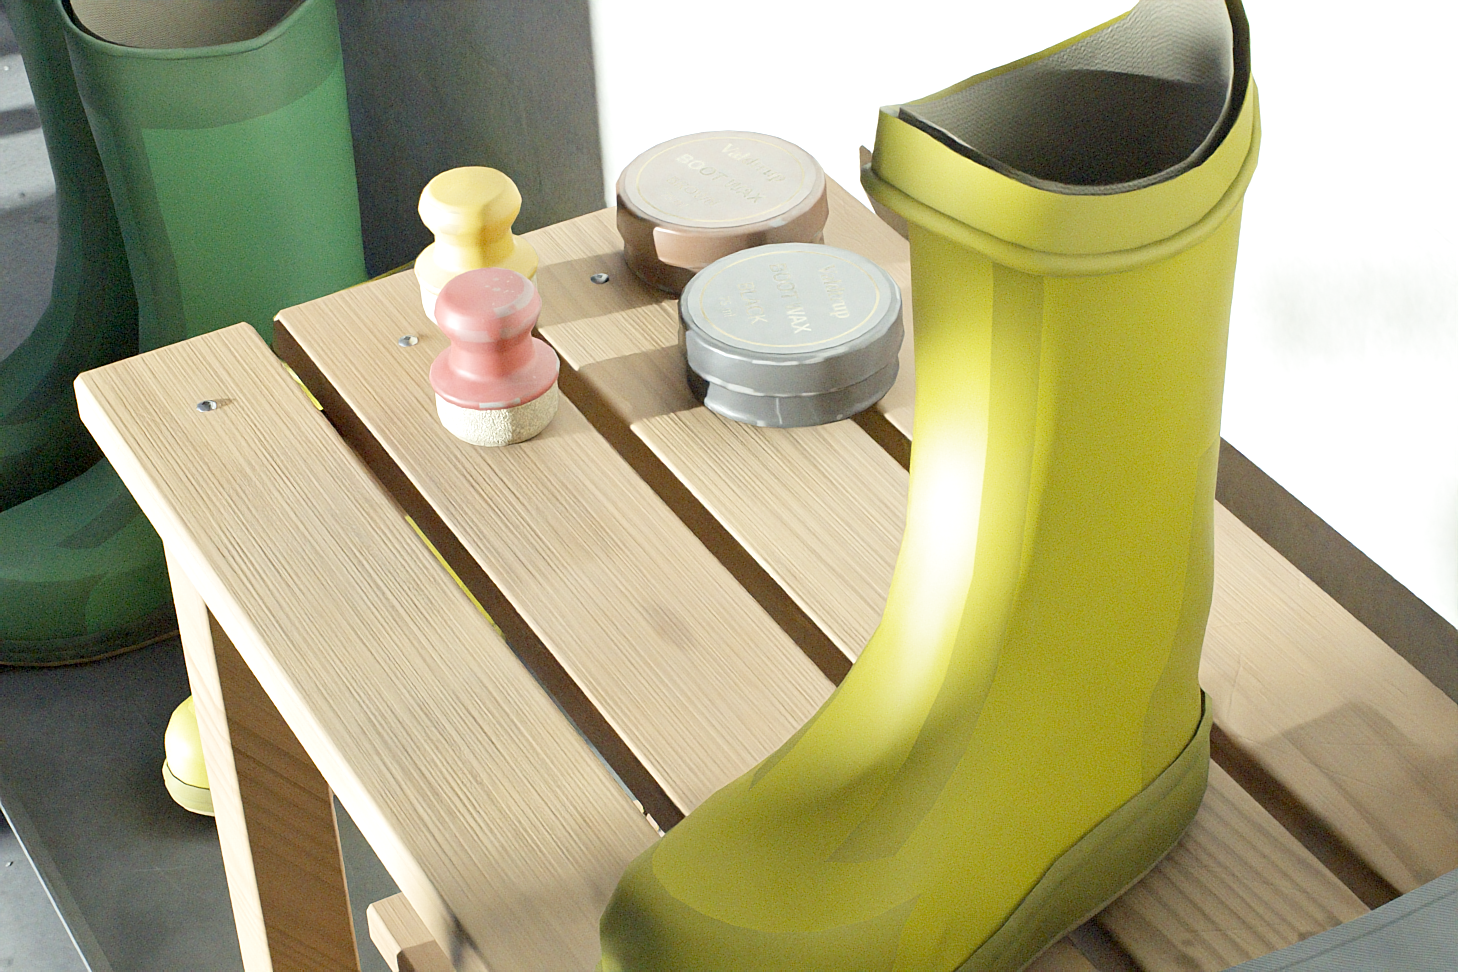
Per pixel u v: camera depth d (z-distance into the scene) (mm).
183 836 1638
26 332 2069
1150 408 812
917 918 840
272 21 1690
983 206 753
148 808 1658
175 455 1123
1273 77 1010
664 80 1458
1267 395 1074
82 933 1576
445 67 1728
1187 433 836
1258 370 1074
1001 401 794
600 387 1147
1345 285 1011
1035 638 836
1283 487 1083
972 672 834
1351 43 966
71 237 1833
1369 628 1062
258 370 1166
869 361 1113
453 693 1005
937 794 839
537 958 904
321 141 1663
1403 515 1022
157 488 1107
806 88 1324
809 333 1113
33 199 2214
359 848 1624
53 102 1777
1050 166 835
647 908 832
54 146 1804
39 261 2143
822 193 1198
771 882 834
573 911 919
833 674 1026
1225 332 833
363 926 1576
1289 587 1030
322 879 1264
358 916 1582
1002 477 806
